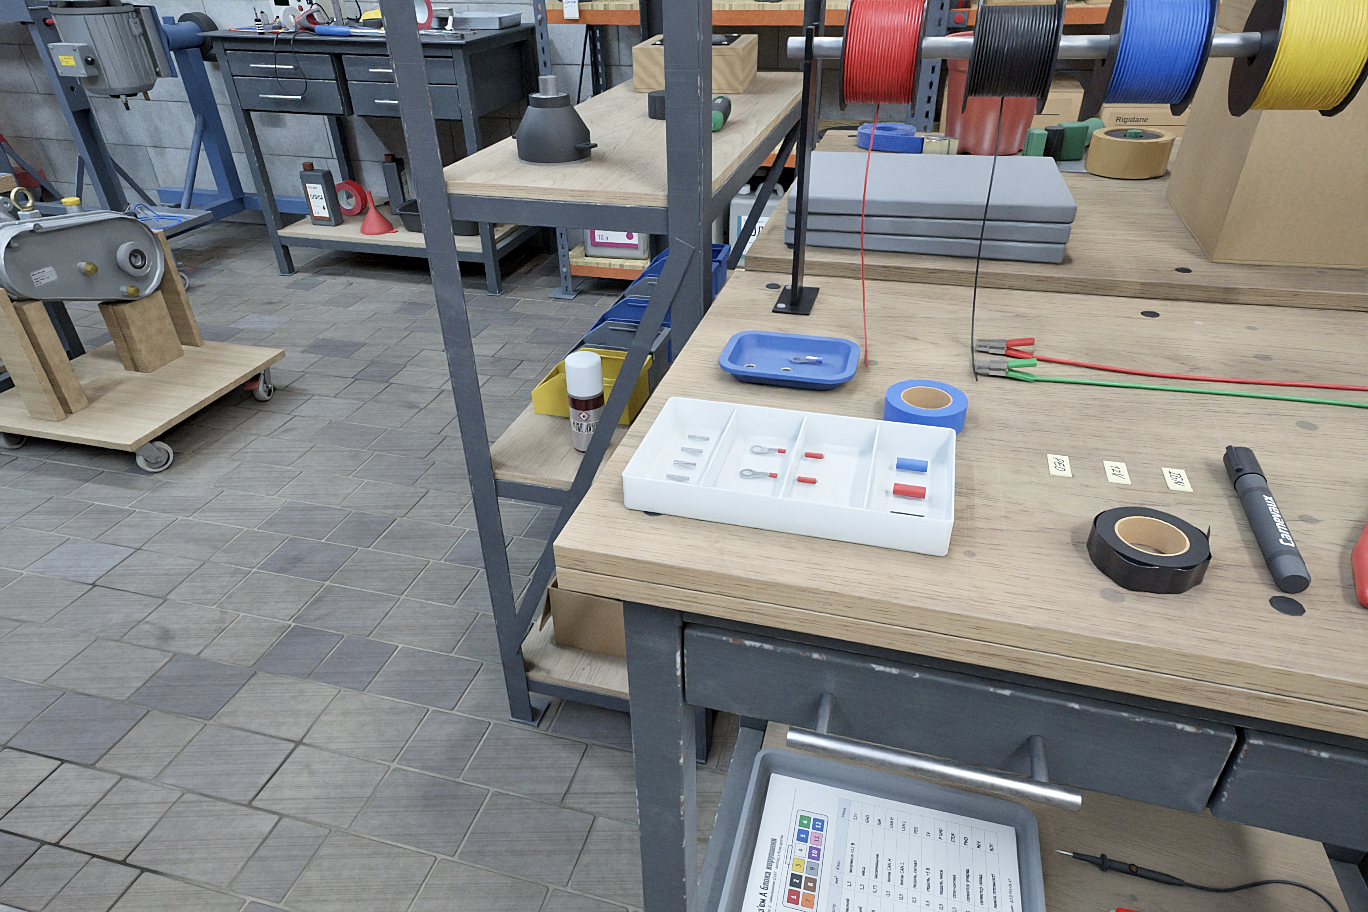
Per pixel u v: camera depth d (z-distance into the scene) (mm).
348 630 1683
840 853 1015
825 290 862
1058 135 1235
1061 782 542
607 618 1395
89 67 3080
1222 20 985
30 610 1760
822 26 1574
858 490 553
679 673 588
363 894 1225
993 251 920
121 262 2238
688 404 616
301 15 2904
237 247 3758
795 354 724
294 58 2956
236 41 2985
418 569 1838
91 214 2209
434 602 1750
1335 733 468
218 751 1444
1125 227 1008
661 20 1667
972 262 921
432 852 1278
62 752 1455
